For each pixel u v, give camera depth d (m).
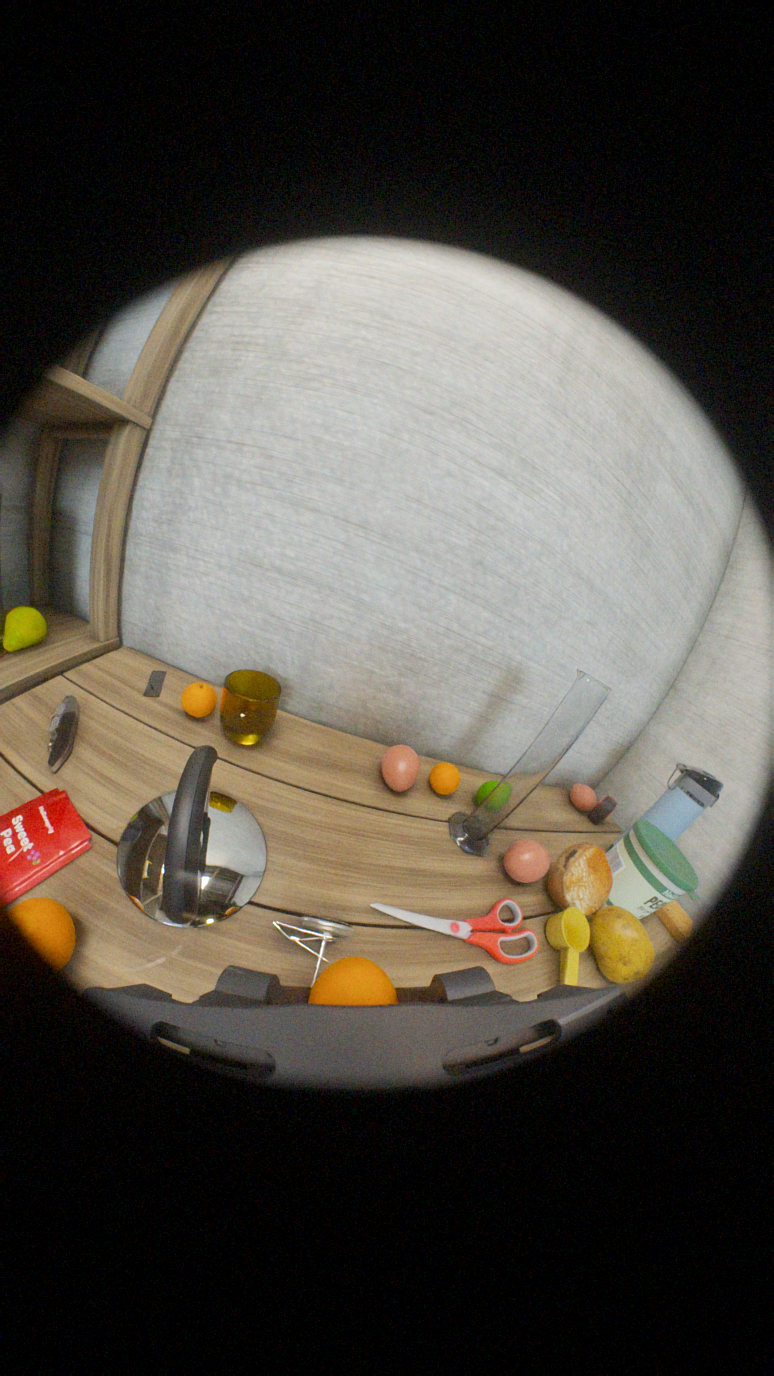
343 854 0.226
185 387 0.217
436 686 0.403
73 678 0.248
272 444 0.267
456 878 0.230
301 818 0.249
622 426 0.207
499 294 0.138
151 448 0.254
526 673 0.391
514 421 0.238
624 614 0.338
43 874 0.078
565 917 0.174
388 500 0.299
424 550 0.323
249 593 0.351
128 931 0.088
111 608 0.330
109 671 0.299
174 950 0.093
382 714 0.426
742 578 0.220
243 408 0.242
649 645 0.358
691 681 0.340
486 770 0.480
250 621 0.368
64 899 0.077
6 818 0.084
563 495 0.274
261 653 0.388
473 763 0.471
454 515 0.302
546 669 0.387
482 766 0.475
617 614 0.339
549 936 0.159
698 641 0.335
